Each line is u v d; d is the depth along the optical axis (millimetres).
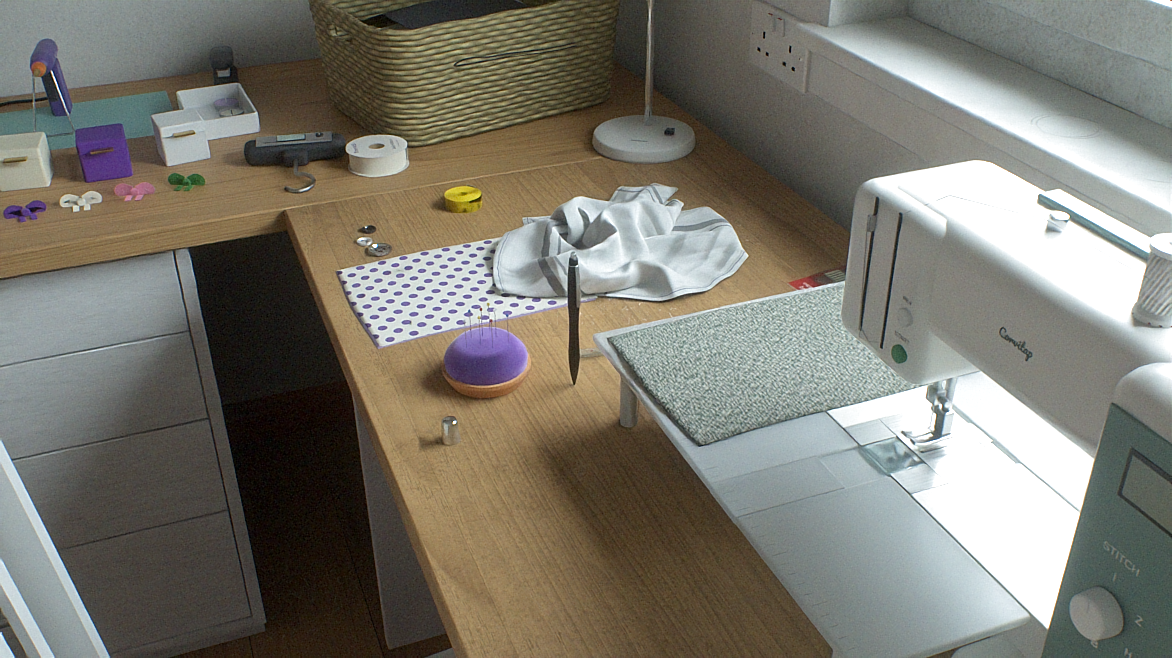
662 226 1303
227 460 1623
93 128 1529
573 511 926
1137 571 577
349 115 1696
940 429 847
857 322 806
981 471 827
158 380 1528
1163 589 563
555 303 1215
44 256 1355
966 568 741
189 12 1871
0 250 1344
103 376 1497
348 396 2312
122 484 1583
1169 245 587
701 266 1279
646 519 917
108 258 1384
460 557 881
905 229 733
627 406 1013
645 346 977
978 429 873
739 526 784
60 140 1638
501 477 965
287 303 2184
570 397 1067
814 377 934
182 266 1463
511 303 1216
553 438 1012
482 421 1035
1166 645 569
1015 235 694
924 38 1340
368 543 2018
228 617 1759
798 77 1453
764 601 837
